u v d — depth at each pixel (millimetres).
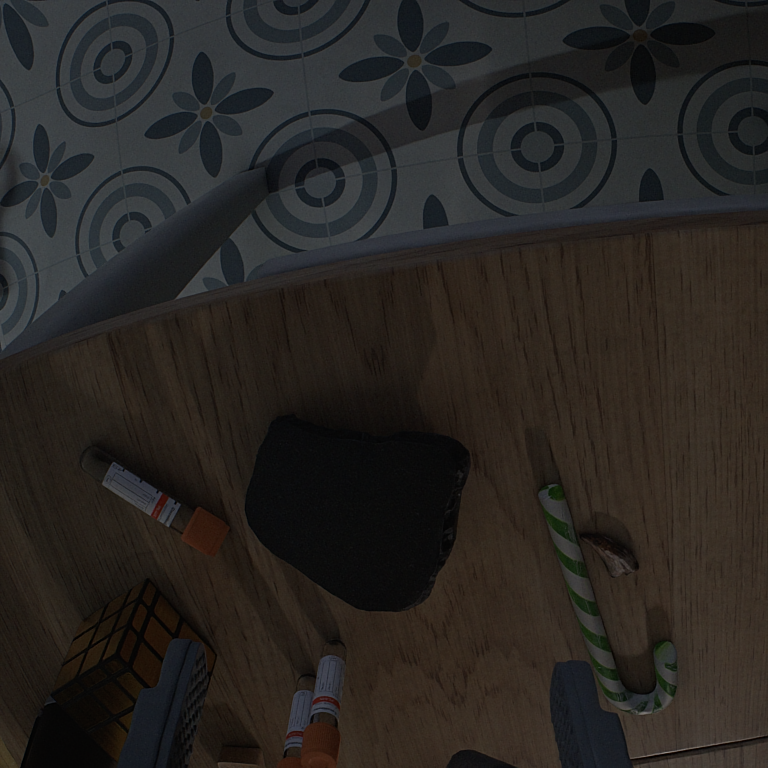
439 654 428
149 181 887
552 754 482
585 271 327
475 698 449
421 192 976
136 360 314
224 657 409
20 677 396
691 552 414
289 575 387
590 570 411
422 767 474
